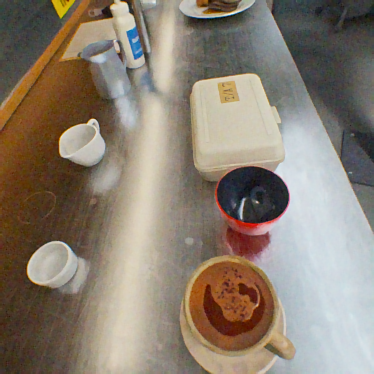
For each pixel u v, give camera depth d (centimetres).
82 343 34.1
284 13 303.2
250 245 39.2
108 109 66.7
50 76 82.4
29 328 36.2
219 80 53.4
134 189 49.1
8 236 46.3
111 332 34.4
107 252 41.7
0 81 20.8
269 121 43.7
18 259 43.1
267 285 28.3
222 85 52.0
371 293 33.2
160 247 41.0
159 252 40.5
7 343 35.5
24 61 23.6
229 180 40.0
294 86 62.2
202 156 42.2
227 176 39.1
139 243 41.9
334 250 37.1
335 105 192.9
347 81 208.7
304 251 37.6
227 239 40.3
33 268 39.3
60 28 29.8
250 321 26.6
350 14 247.0
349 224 39.2
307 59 236.3
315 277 35.2
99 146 51.7
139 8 74.3
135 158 54.3
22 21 23.9
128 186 49.8
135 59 75.9
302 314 32.7
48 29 27.5
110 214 46.2
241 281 29.1
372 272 34.7
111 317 35.6
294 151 49.6
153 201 46.7
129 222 44.7
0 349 35.3
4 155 60.7
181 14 99.9
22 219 48.2
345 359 29.7
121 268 39.7
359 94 196.9
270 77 65.8
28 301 38.5
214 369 29.1
